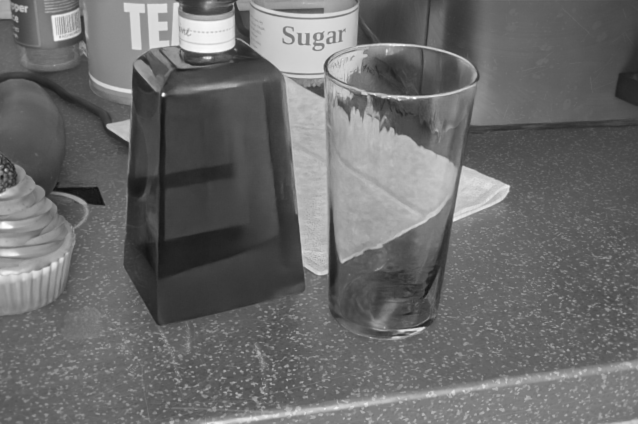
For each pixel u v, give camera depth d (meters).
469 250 0.541
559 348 0.461
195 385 0.426
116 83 0.706
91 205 0.570
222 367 0.438
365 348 0.455
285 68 0.727
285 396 0.422
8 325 0.460
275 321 0.472
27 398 0.414
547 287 0.509
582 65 0.621
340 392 0.426
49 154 0.552
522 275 0.519
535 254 0.540
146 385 0.425
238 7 0.927
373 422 0.429
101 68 0.708
